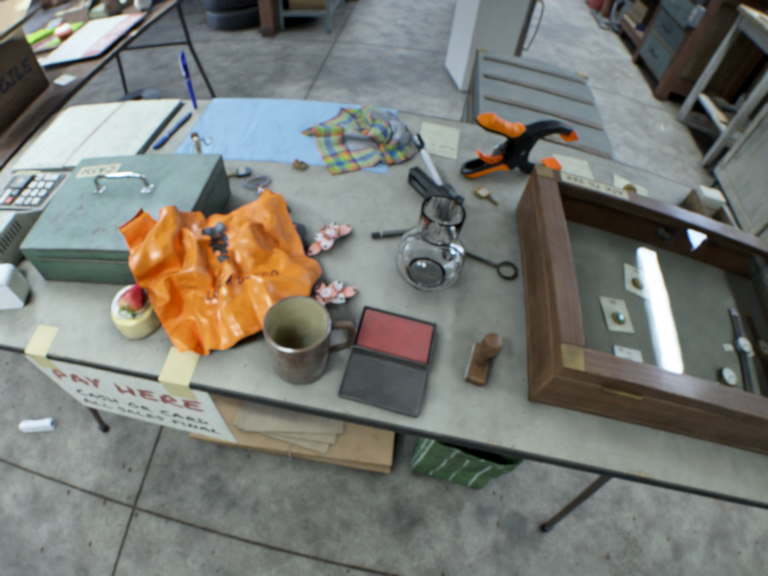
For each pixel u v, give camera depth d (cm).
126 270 60.5
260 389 55.9
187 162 63.3
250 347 58.5
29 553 120.9
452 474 117.7
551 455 49.7
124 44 113.0
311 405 54.5
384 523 119.3
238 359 57.9
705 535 107.1
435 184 65.1
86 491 128.6
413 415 52.2
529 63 134.6
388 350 55.4
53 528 123.9
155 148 79.9
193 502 125.1
